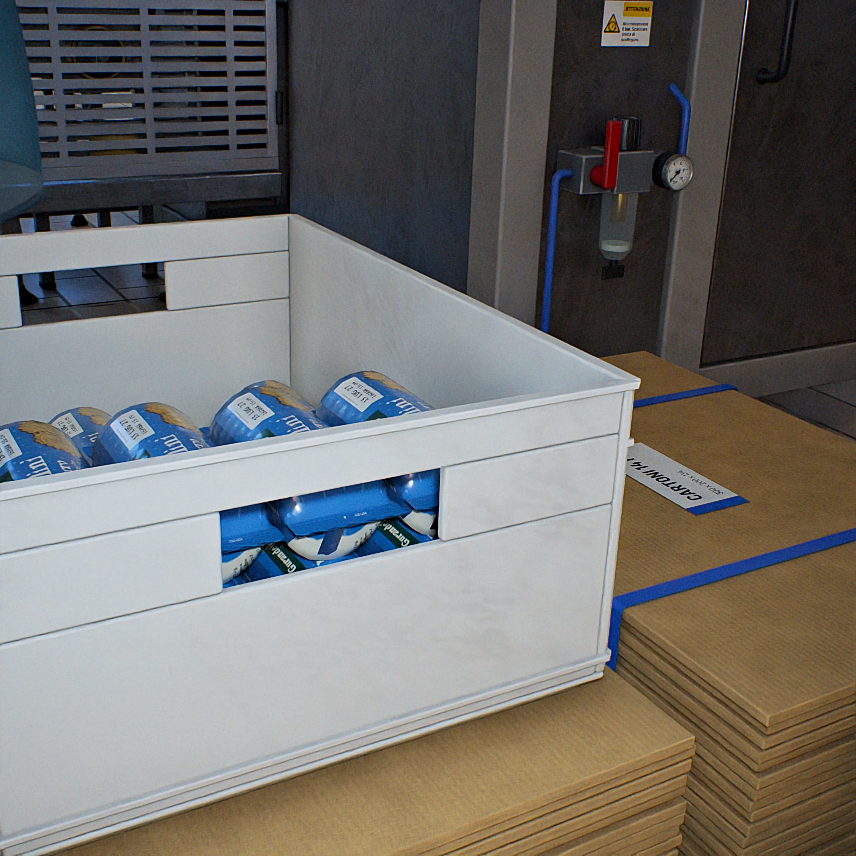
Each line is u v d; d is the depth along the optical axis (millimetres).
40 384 792
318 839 485
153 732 462
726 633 648
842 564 729
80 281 2704
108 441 578
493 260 1336
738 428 944
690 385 1040
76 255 774
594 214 1387
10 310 765
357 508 551
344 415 625
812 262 1590
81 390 808
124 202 1738
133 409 590
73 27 1840
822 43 1461
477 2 1296
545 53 1263
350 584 485
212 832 486
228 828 489
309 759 508
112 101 1686
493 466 502
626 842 562
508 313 1360
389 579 495
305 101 1748
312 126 1739
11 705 427
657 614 665
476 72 1320
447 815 501
